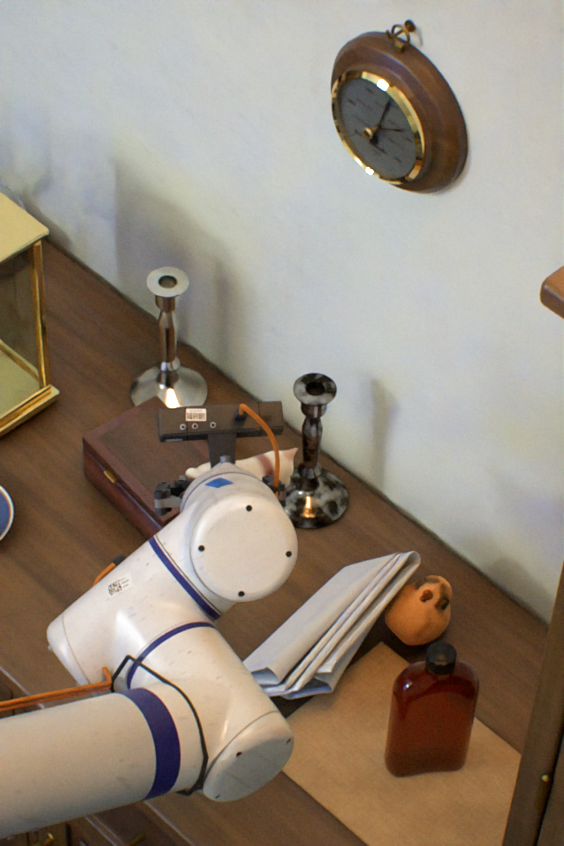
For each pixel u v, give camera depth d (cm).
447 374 243.6
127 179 272.9
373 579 246.5
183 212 267.1
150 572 197.1
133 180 271.9
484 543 257.1
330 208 243.0
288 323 263.0
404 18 215.2
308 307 257.7
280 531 193.5
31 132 284.8
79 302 287.5
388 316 246.1
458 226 227.2
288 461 233.1
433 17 211.9
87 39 261.8
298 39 230.2
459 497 255.7
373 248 241.0
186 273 274.7
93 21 258.6
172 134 259.2
